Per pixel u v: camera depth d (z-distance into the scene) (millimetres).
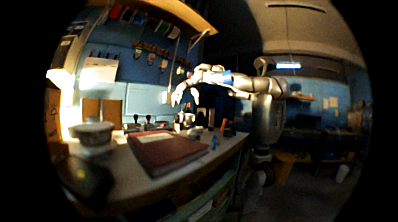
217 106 5139
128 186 75
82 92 172
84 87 178
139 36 370
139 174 109
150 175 105
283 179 858
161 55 531
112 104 265
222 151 246
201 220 292
